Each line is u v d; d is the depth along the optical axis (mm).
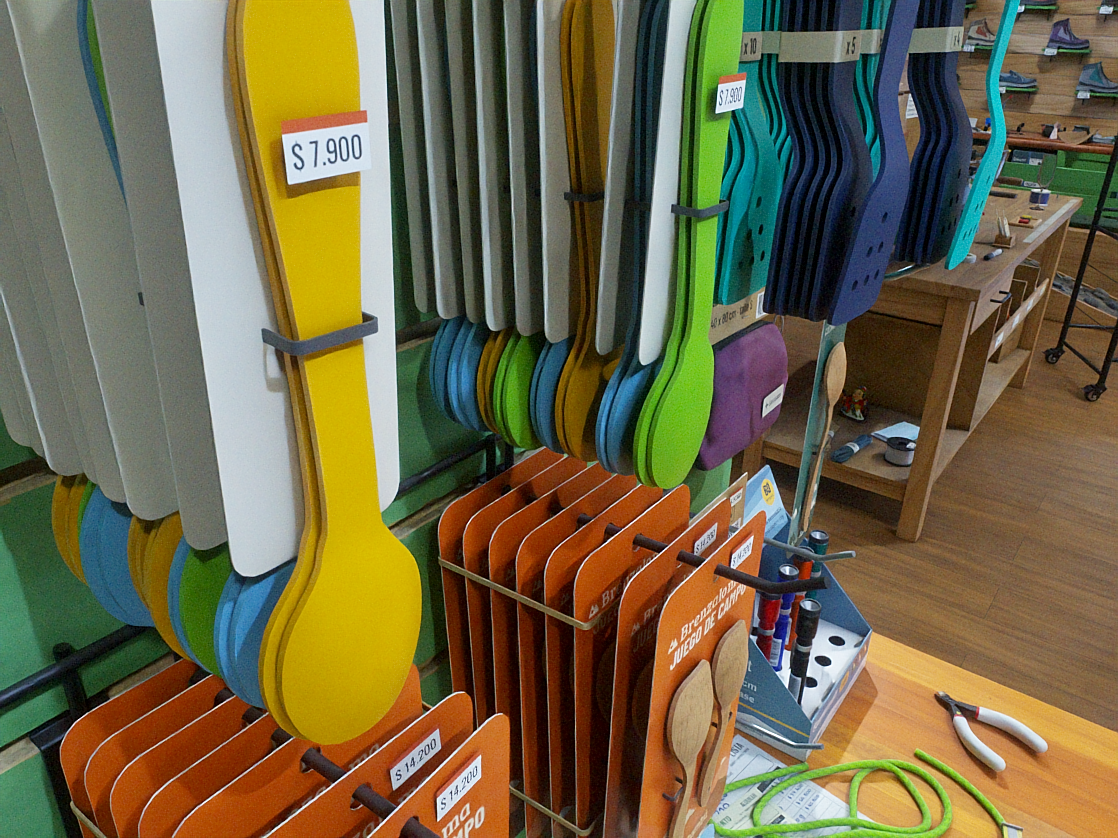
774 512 1033
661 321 317
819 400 618
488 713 466
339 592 199
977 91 6860
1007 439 3669
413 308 405
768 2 550
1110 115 6397
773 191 472
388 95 359
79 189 187
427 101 333
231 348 172
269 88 153
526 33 308
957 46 510
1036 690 2309
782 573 933
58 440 237
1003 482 3331
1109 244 5192
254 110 152
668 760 412
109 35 155
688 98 280
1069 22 6361
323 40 157
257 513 190
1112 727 2196
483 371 369
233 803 271
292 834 259
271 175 159
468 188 343
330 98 162
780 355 666
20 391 240
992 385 3682
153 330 178
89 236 191
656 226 293
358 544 201
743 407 641
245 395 178
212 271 164
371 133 182
